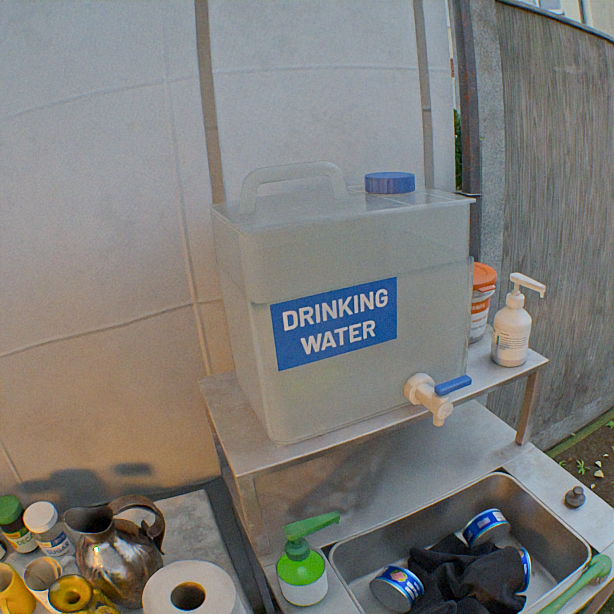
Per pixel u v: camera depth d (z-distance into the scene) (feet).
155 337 2.759
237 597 1.435
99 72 1.983
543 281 4.625
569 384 5.670
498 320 2.425
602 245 4.895
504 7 3.184
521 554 2.107
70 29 1.782
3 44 1.666
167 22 1.985
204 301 2.815
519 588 2.006
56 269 2.314
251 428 2.177
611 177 4.567
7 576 1.932
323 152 2.661
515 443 2.793
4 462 2.536
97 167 2.168
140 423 2.887
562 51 3.602
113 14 1.863
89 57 1.911
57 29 1.752
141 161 2.282
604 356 5.873
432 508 2.446
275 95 2.424
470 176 2.946
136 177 2.306
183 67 2.143
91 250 2.341
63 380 2.600
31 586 1.842
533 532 2.335
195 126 2.300
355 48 2.439
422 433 3.016
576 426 6.334
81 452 2.811
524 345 2.408
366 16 2.362
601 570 1.649
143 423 2.892
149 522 2.638
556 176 4.143
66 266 2.331
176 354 2.860
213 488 3.288
